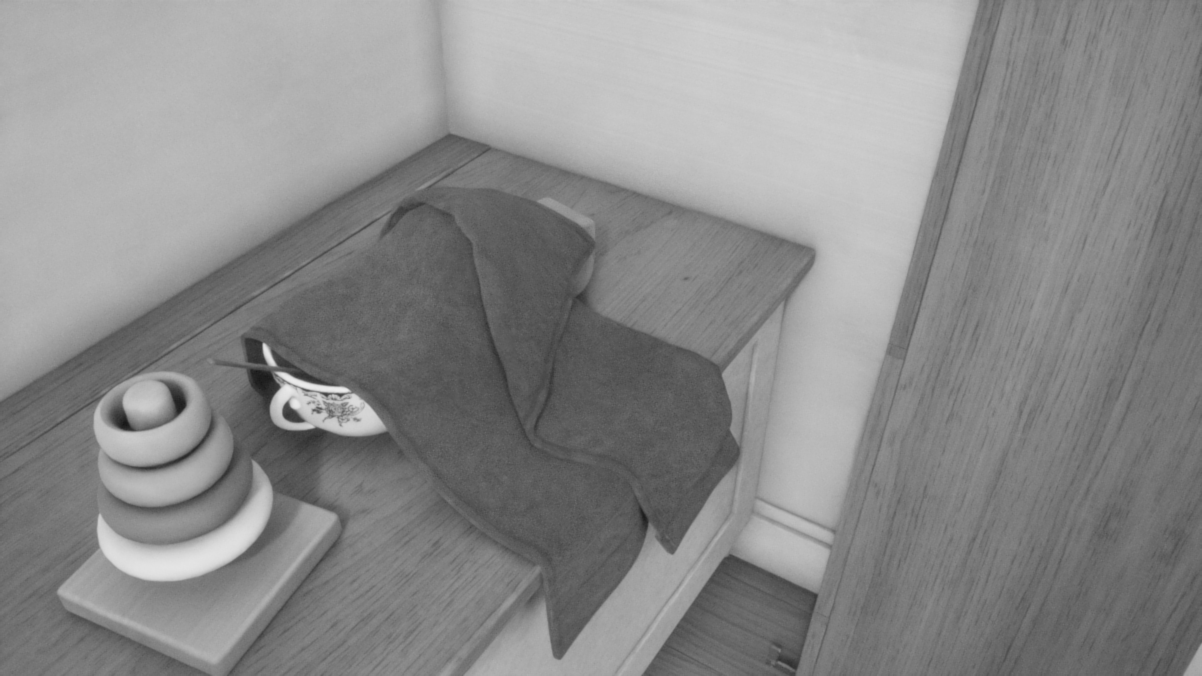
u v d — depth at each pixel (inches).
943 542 33.52
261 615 22.81
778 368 40.83
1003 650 33.83
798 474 43.31
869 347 37.80
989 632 33.87
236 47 32.85
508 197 32.17
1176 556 29.33
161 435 20.59
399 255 29.46
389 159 41.38
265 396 29.84
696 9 34.44
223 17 32.00
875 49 31.68
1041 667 33.27
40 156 28.23
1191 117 24.85
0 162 27.27
